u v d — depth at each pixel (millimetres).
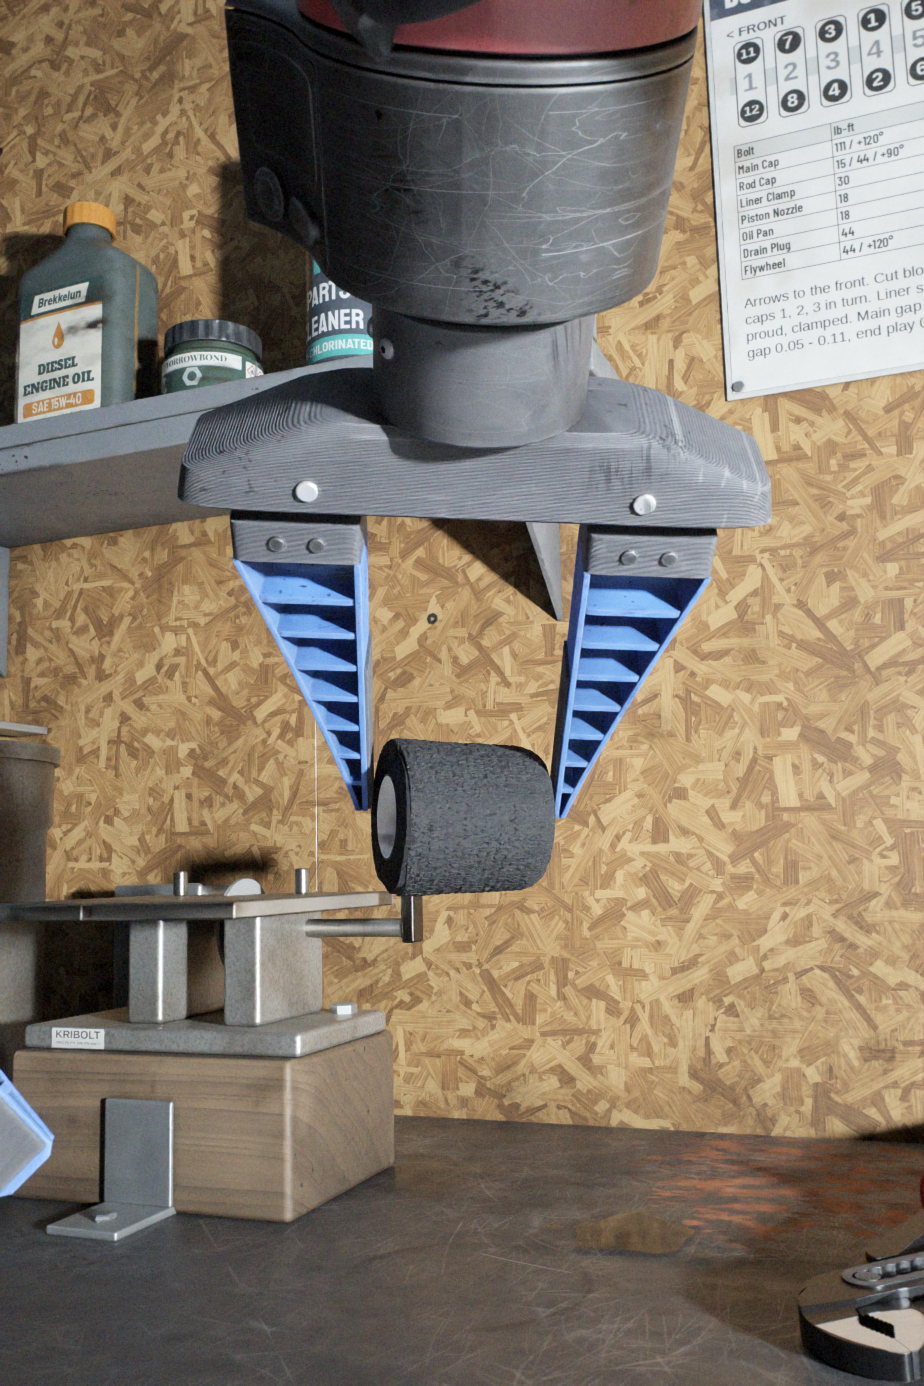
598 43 221
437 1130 769
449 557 864
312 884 873
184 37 1015
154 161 1010
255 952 623
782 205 802
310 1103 596
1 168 1075
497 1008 810
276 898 569
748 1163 665
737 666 778
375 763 866
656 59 230
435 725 852
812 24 809
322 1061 610
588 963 791
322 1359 413
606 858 795
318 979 678
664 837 782
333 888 866
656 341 826
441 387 278
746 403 797
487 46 218
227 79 992
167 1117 598
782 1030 741
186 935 666
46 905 571
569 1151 704
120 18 1044
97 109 1041
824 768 751
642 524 309
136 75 1029
